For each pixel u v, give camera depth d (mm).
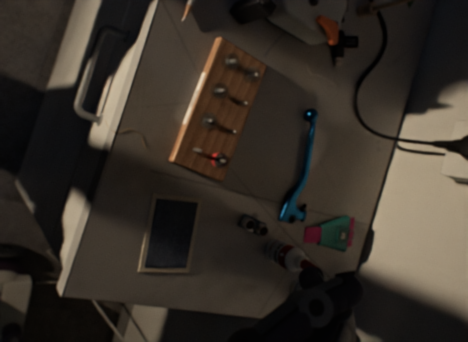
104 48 729
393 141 745
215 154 545
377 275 712
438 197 663
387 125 732
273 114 607
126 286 526
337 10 568
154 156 523
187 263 564
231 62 532
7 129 1240
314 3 543
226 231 591
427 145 703
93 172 573
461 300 596
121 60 615
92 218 494
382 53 695
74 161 679
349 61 669
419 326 633
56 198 709
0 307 1092
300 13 538
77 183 625
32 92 1261
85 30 932
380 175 739
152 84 511
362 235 734
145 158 518
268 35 586
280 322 201
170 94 524
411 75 747
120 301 525
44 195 797
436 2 755
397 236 701
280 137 619
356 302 218
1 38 1206
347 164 695
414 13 730
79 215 569
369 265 729
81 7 1069
